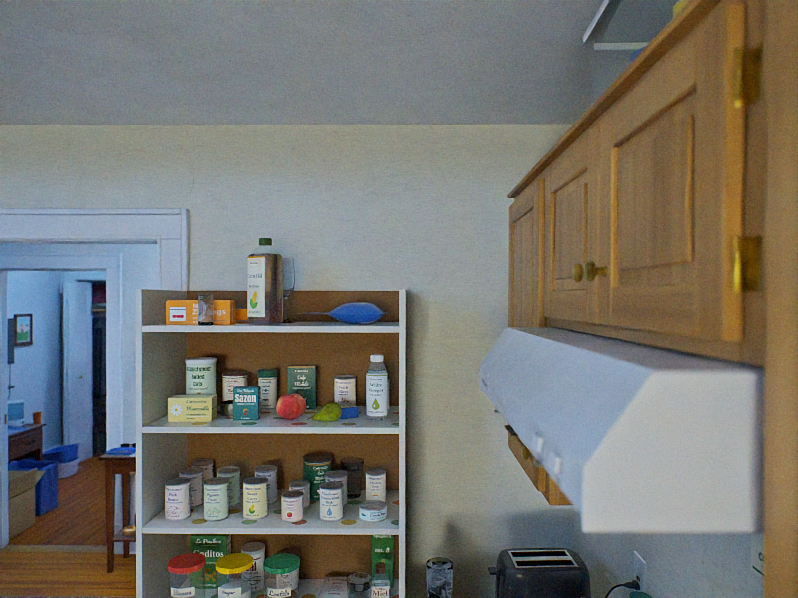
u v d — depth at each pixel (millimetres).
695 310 577
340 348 2057
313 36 1383
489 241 2084
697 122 574
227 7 1246
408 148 2084
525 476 2090
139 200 2092
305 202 2088
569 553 1638
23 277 5846
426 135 2083
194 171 2090
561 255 1095
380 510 1764
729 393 497
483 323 2087
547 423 648
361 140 2085
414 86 1708
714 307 541
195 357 2061
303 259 2090
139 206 2093
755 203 512
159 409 1834
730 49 523
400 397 1705
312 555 2064
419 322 2088
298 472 2062
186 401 1787
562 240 1088
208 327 1710
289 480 2062
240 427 1712
